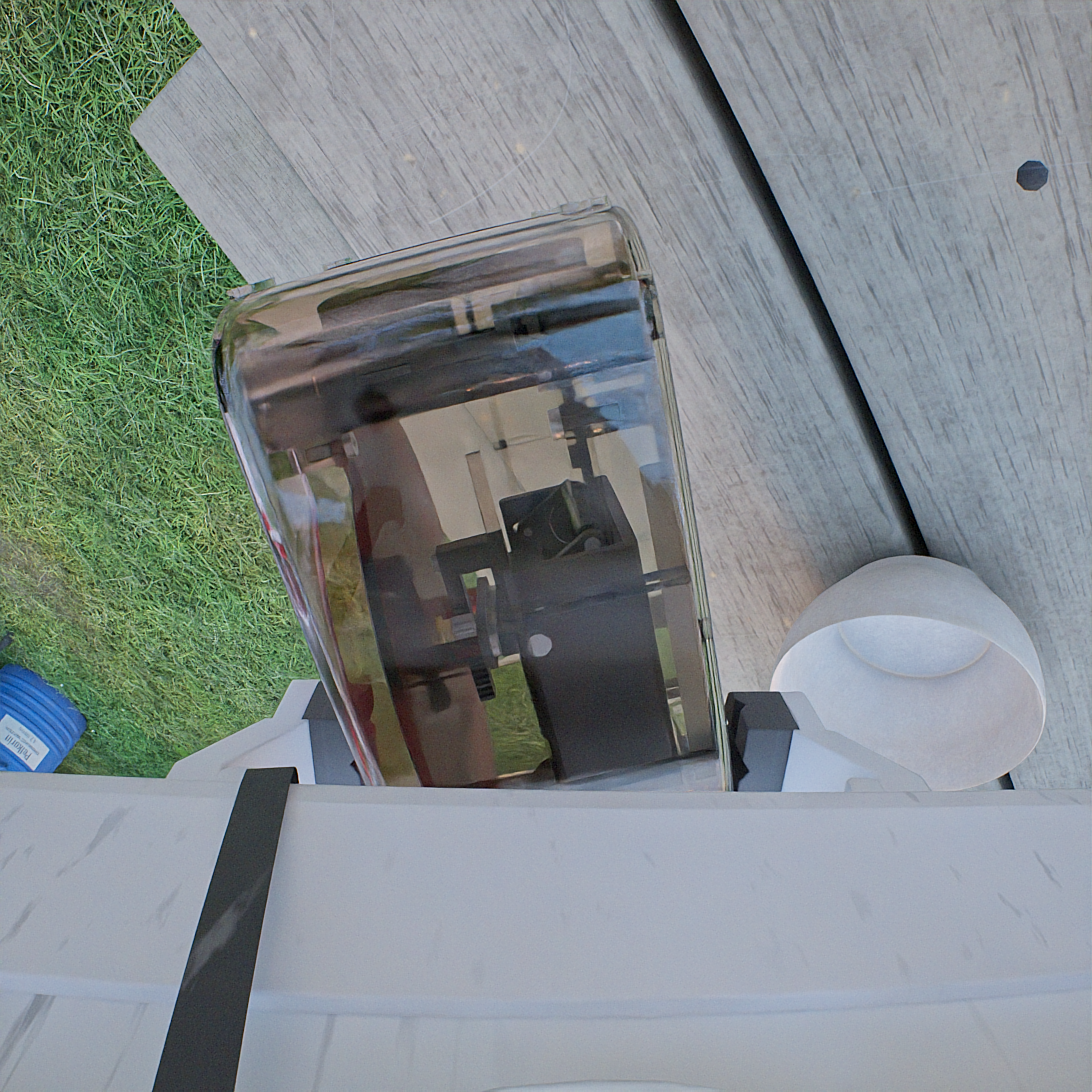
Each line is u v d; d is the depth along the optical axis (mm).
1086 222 207
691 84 218
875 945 91
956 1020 84
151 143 602
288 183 600
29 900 86
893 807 114
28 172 1173
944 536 302
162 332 1356
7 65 1031
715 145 228
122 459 1658
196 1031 66
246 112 563
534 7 212
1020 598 310
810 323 263
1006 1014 85
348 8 224
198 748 2670
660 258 259
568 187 250
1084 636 312
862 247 235
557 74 225
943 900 98
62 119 1074
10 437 1731
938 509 294
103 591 2107
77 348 1443
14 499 1901
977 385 255
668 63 214
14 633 2498
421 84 238
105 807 102
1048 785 382
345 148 261
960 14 181
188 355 1370
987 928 94
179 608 2030
